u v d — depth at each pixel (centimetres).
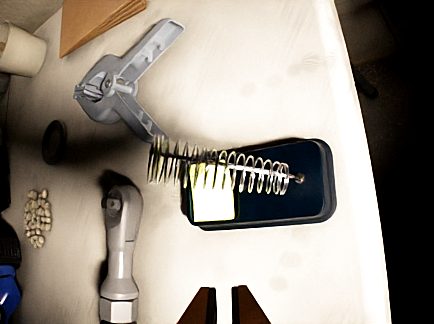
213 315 9.8
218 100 35.3
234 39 35.3
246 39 34.5
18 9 63.2
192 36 38.7
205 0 38.5
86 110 42.9
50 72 56.6
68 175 48.4
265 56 33.0
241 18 35.3
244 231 31.5
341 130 28.0
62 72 54.1
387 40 88.3
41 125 55.4
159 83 40.4
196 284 33.5
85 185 45.6
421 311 83.3
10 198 58.8
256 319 9.3
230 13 36.2
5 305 52.4
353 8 74.7
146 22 43.8
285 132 30.7
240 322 9.2
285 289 28.5
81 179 46.4
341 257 26.4
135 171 40.5
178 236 35.6
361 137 28.2
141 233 38.5
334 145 28.1
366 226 26.0
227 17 36.3
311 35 30.6
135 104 40.7
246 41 34.5
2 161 61.3
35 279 50.5
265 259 29.9
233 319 9.6
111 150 43.5
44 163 52.9
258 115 32.5
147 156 39.7
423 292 84.0
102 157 44.4
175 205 36.4
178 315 34.1
